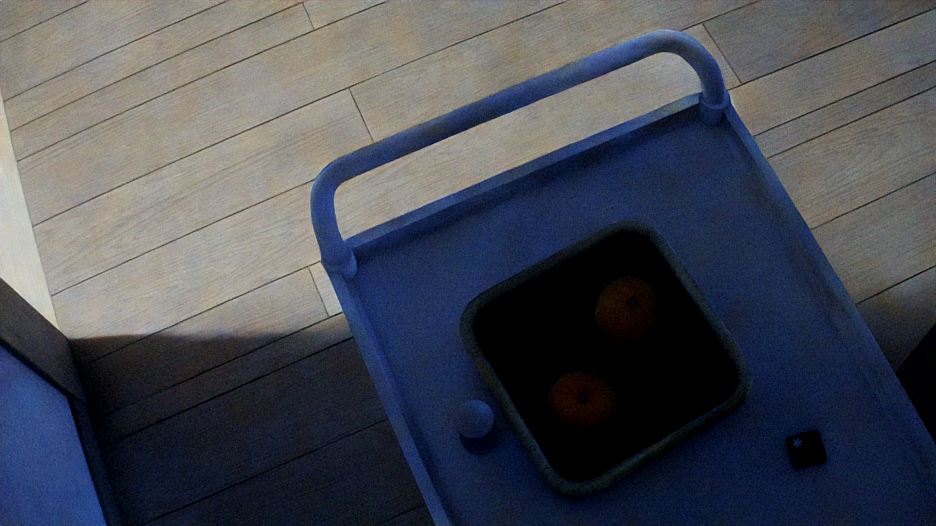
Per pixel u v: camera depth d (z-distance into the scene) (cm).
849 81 204.4
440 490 99.9
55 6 217.0
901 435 100.7
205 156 201.6
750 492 99.2
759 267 107.7
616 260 107.1
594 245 102.7
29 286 192.4
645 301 100.8
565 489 93.6
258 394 183.7
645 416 101.4
